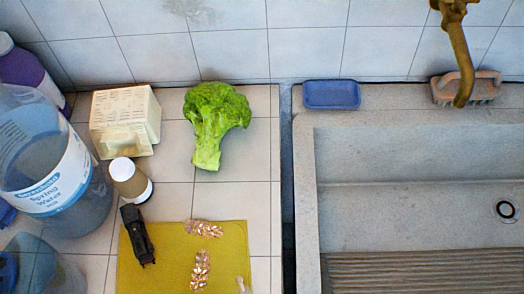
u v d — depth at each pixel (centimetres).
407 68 94.8
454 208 111.2
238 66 95.5
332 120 94.8
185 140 94.6
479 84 92.5
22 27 84.9
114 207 87.7
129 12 82.0
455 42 71.2
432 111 94.4
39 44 89.2
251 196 87.2
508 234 106.7
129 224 81.1
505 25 82.5
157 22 84.3
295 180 88.3
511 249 104.0
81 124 98.6
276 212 85.2
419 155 103.7
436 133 95.4
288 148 128.1
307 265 79.6
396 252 106.3
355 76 97.7
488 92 91.3
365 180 115.2
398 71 95.8
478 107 94.2
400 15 81.6
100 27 85.3
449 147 100.4
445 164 107.3
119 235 84.6
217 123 85.6
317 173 112.2
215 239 83.1
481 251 104.0
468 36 85.6
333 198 115.0
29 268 82.2
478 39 86.2
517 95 95.2
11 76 82.0
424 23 83.1
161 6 80.8
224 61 94.2
